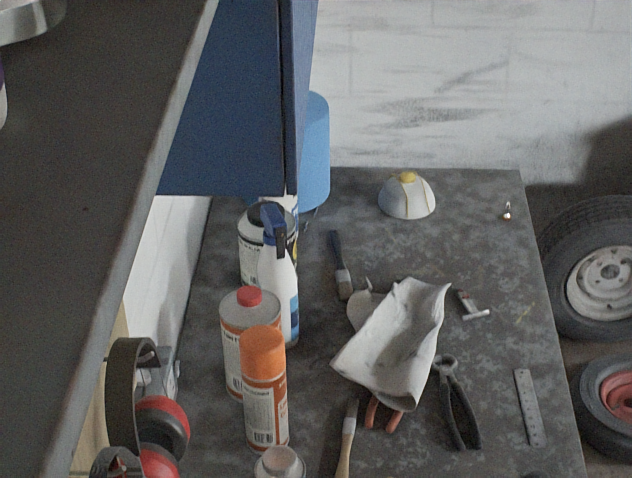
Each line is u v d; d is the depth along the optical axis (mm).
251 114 1151
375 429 1527
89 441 1063
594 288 2945
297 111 1189
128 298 1332
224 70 1119
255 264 1759
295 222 1763
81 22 521
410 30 2761
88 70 473
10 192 385
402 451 1489
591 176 3012
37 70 474
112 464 1166
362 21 2752
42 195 383
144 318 1435
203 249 1914
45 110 440
